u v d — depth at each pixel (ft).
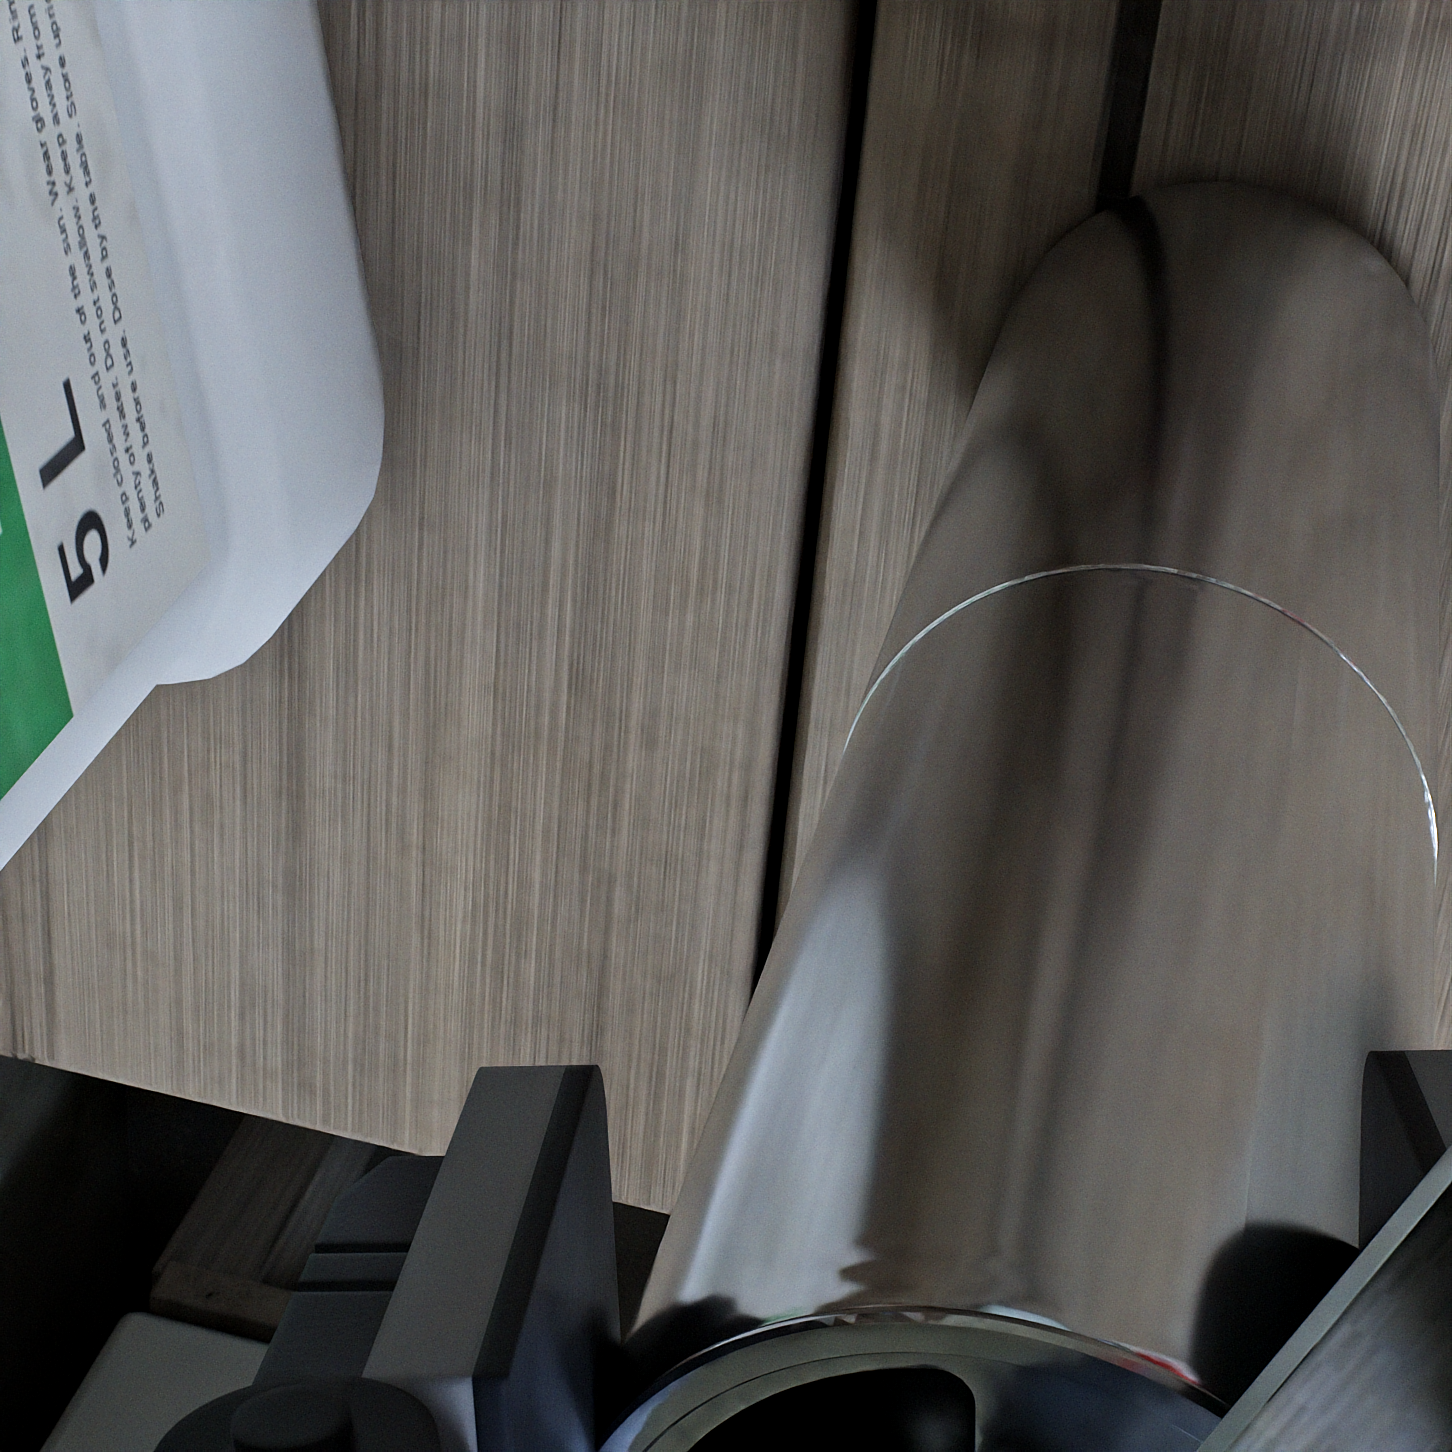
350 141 1.022
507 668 1.114
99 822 1.204
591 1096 0.488
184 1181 4.732
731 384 1.030
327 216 0.974
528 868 1.158
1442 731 1.021
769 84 0.972
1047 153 0.956
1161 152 0.946
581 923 1.164
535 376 1.049
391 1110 1.240
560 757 1.128
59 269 0.808
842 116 0.978
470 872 1.166
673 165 0.995
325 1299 0.441
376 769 1.153
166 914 1.219
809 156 0.981
